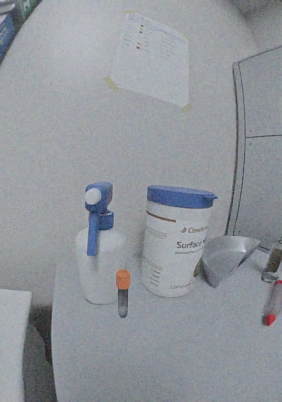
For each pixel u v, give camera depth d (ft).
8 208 0.667
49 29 0.484
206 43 1.072
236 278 0.801
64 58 0.626
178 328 0.473
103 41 0.695
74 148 0.803
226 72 1.262
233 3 1.175
